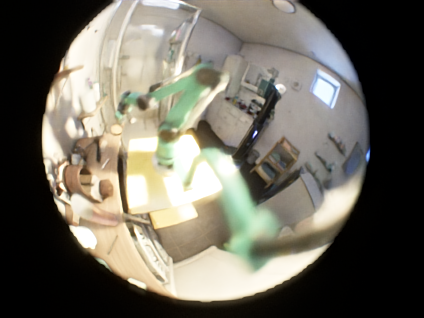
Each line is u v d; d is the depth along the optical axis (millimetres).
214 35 1246
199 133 2173
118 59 753
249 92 1854
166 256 355
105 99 478
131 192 262
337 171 460
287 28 374
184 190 279
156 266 113
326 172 671
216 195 1160
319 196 394
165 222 702
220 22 963
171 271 156
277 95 855
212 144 2006
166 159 334
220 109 2062
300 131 1129
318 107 781
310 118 944
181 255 446
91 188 133
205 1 389
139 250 204
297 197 537
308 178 587
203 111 2544
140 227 335
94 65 264
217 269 196
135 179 310
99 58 275
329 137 662
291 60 917
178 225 729
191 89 219
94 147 298
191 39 1168
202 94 228
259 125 1083
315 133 893
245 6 342
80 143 245
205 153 160
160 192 314
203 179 427
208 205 1020
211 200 1085
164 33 877
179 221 761
